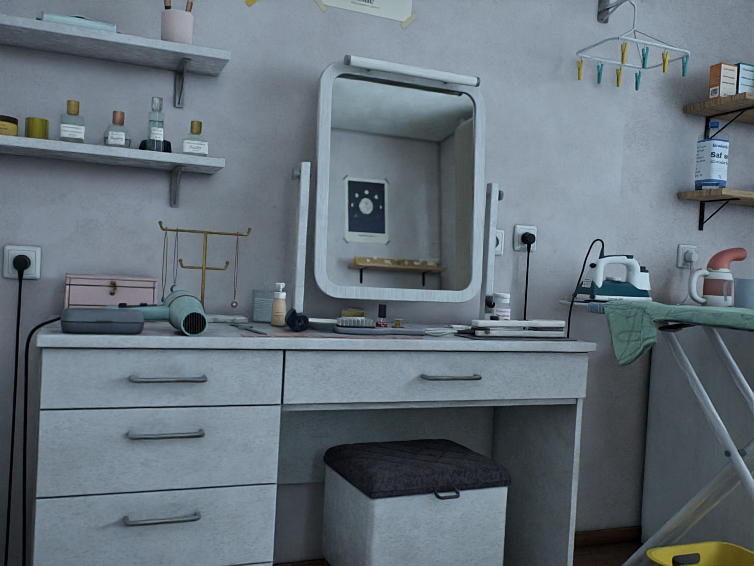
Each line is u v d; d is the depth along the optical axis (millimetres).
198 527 1541
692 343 2399
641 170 2541
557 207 2415
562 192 2420
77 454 1445
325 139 1952
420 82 2065
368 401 1676
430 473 1776
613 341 1998
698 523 2344
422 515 1764
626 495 2576
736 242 2723
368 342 1651
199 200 1975
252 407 1574
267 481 1594
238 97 2003
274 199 2053
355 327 1753
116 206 1896
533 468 2095
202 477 1540
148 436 1459
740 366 2219
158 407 1507
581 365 1899
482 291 2162
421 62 2207
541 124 2378
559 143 2407
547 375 1860
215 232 1903
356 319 1762
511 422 2213
